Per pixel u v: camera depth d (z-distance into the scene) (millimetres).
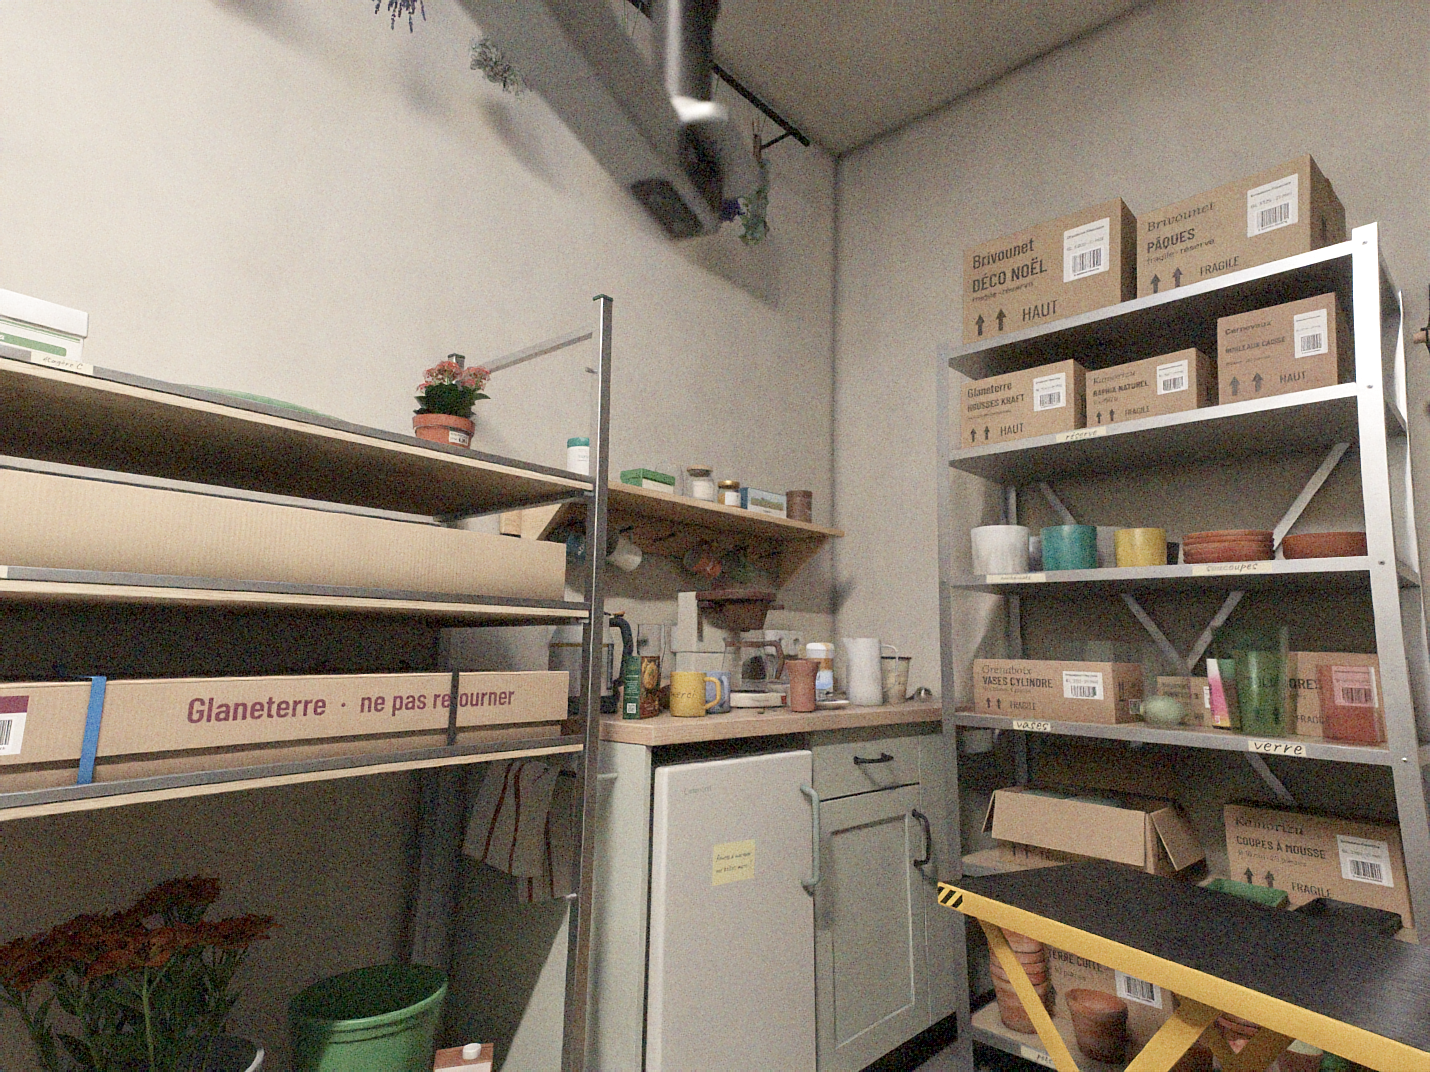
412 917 1820
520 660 2107
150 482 1573
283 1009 1683
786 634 2863
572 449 2090
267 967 1665
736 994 1702
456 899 1947
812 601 3059
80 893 1475
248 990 1642
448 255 2048
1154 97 2626
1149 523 2485
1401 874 1951
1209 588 2268
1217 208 2095
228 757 1127
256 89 1771
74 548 1033
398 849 1854
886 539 3038
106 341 1548
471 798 1940
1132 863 2053
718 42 2791
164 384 1084
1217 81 2524
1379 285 1848
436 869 1915
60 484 1029
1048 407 2270
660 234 2598
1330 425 2054
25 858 1430
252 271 1727
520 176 2225
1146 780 2338
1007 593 2575
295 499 1745
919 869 2294
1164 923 1397
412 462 1369
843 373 3242
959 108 3045
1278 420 2009
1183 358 2084
